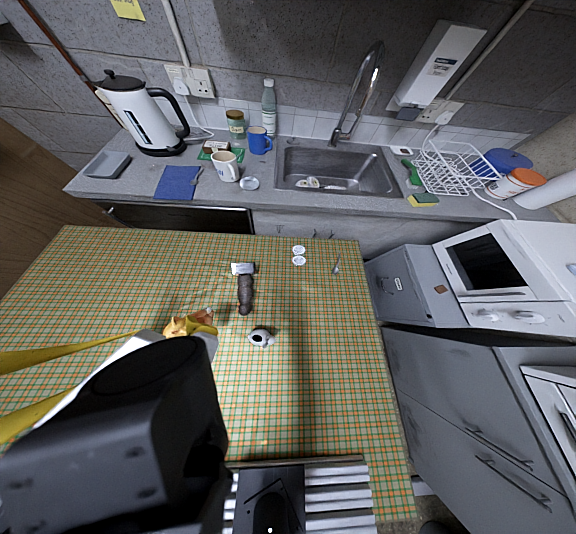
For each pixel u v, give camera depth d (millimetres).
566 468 440
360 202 638
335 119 744
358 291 587
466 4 463
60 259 544
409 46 539
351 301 567
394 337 1064
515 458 503
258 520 289
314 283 586
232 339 480
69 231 594
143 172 607
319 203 614
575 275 465
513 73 597
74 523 58
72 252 559
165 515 63
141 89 494
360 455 388
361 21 493
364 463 368
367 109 711
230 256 606
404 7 469
